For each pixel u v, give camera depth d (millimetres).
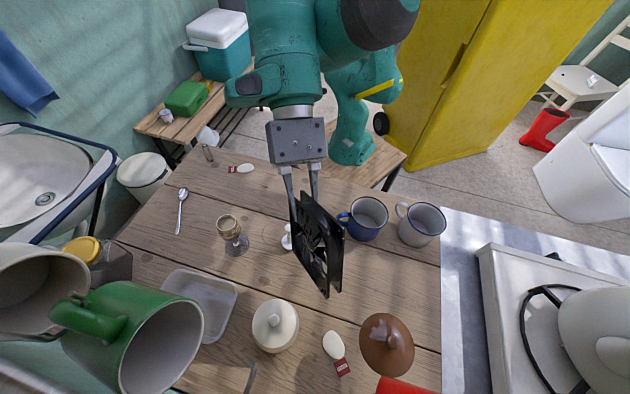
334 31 306
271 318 407
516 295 478
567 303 422
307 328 484
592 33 2046
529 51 1292
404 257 580
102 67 1165
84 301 182
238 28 1574
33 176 808
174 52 1543
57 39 978
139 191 1312
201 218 615
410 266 567
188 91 1469
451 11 1231
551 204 1747
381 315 392
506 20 1080
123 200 1476
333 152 989
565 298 438
